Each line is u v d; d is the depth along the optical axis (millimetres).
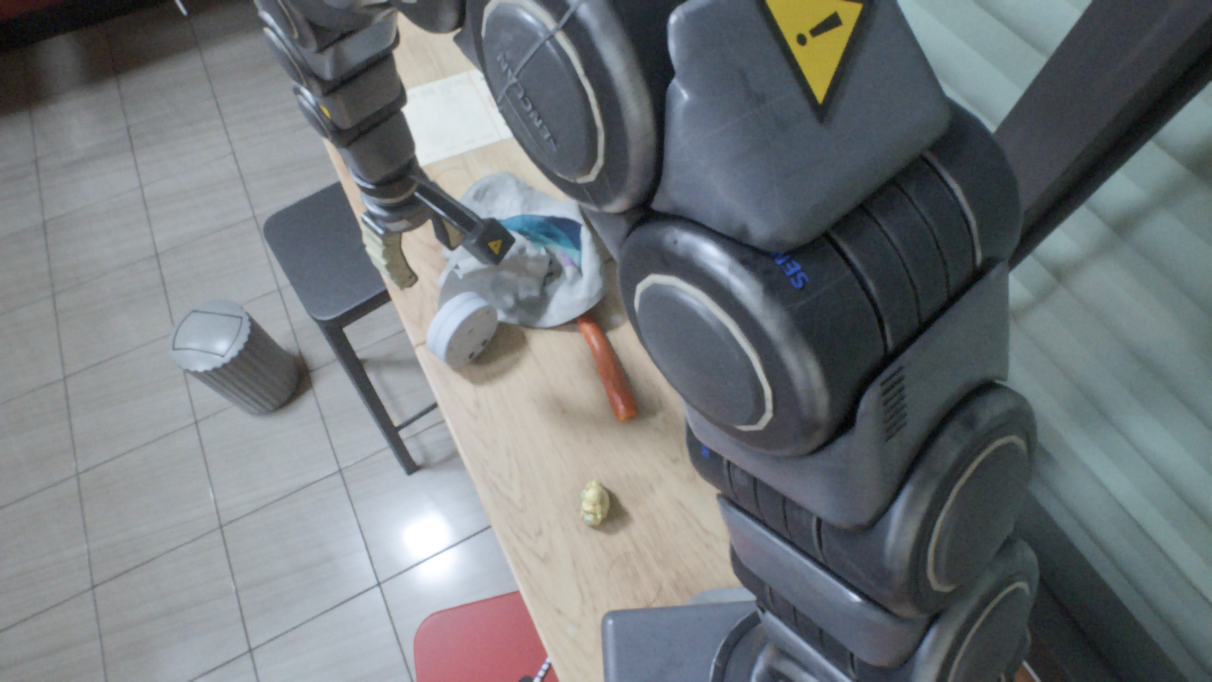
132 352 1749
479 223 394
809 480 123
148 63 2309
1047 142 324
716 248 101
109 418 1658
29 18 2304
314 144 2103
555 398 678
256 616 1427
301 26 248
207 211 1978
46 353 1752
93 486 1574
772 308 97
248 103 2201
